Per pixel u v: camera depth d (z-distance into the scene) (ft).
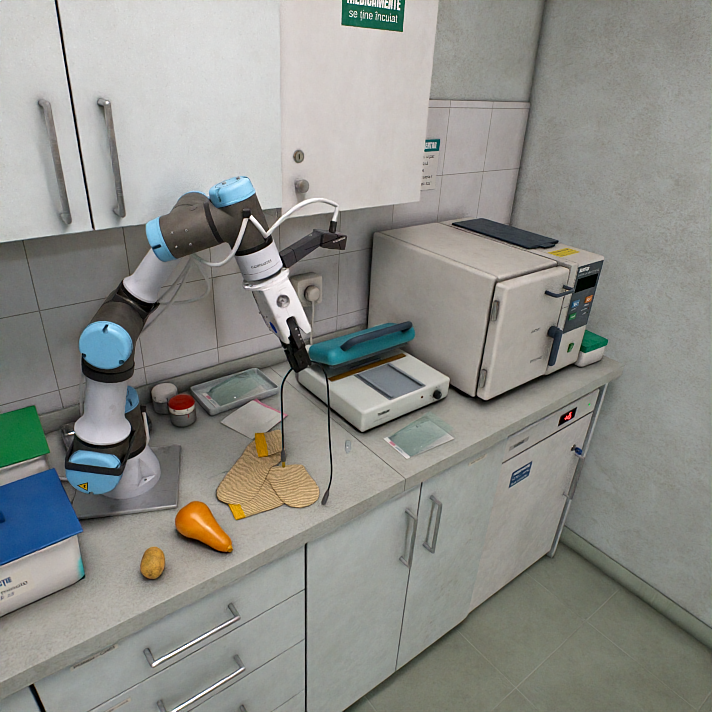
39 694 2.678
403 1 3.585
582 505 6.909
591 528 6.885
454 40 5.080
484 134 5.798
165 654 3.136
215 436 4.210
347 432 4.341
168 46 2.665
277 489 3.678
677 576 6.085
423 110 4.066
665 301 5.439
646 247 5.452
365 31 3.507
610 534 6.676
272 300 2.626
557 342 4.799
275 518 3.479
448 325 4.766
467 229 5.505
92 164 2.672
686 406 5.535
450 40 5.052
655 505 6.091
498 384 4.659
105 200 2.778
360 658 4.689
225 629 3.383
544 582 6.702
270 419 4.400
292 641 3.912
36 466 3.360
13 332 3.726
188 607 3.096
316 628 4.041
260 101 3.070
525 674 5.633
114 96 2.609
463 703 5.341
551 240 5.222
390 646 4.962
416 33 3.751
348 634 4.381
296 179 3.641
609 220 5.687
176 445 4.039
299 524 3.443
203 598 3.143
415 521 4.070
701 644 6.000
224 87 2.916
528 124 6.143
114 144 2.589
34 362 3.894
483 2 5.106
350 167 3.870
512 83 5.785
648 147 5.185
